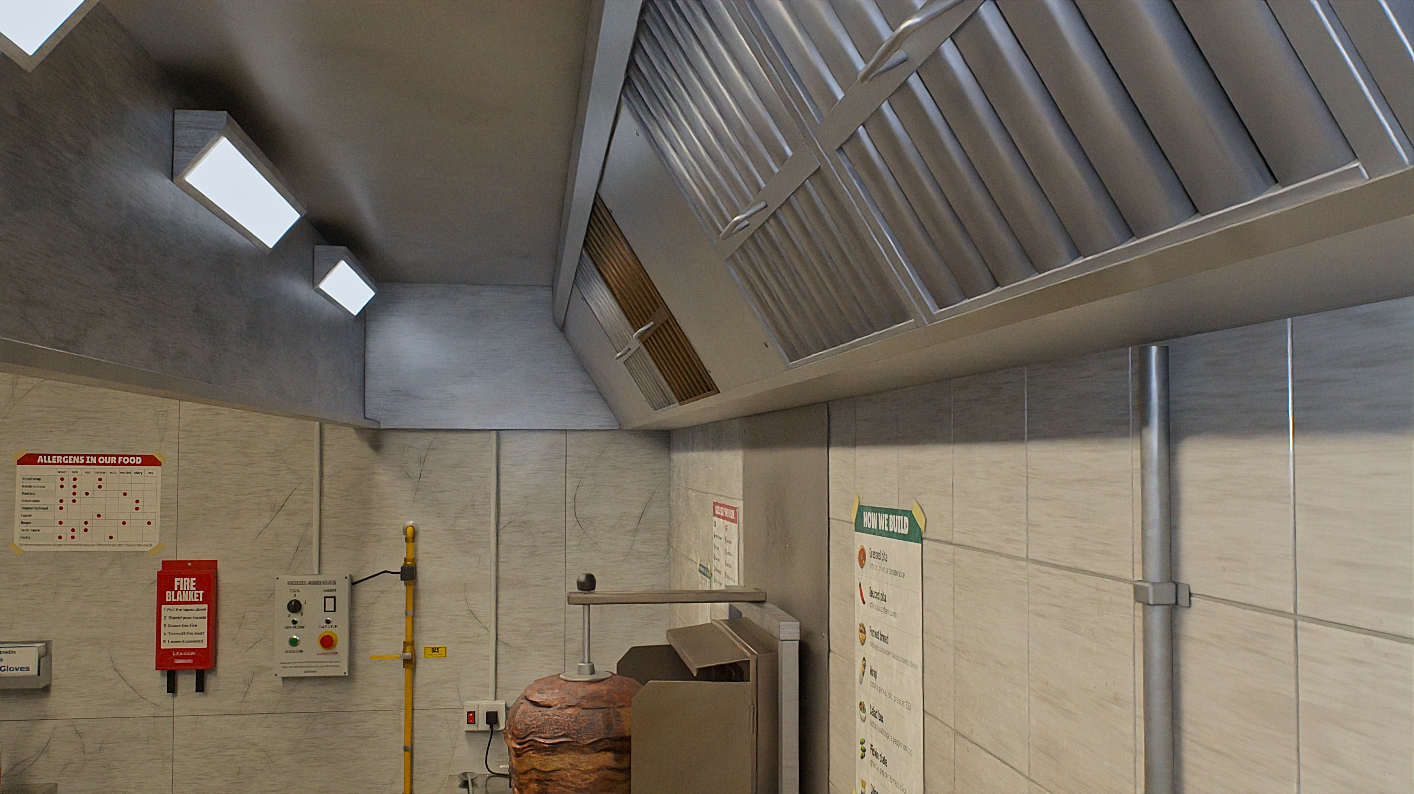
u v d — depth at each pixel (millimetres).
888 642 1551
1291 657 736
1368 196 425
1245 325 778
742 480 2644
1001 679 1188
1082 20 543
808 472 1999
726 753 1976
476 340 3929
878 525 1603
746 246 1260
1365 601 671
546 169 2357
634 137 1431
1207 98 488
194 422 3814
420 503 3902
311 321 2936
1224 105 489
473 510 3925
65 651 3735
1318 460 712
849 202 901
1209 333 828
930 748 1396
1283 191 468
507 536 3937
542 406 3951
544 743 2024
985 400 1234
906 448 1492
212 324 2024
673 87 1161
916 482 1453
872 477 1640
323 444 3866
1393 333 651
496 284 3945
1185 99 493
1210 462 825
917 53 672
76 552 3750
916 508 1444
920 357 1035
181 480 3802
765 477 2364
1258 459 771
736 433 2725
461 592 3909
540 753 2027
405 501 3895
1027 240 685
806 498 2012
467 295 3931
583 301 2901
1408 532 639
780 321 1296
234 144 1887
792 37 827
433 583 3898
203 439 3816
